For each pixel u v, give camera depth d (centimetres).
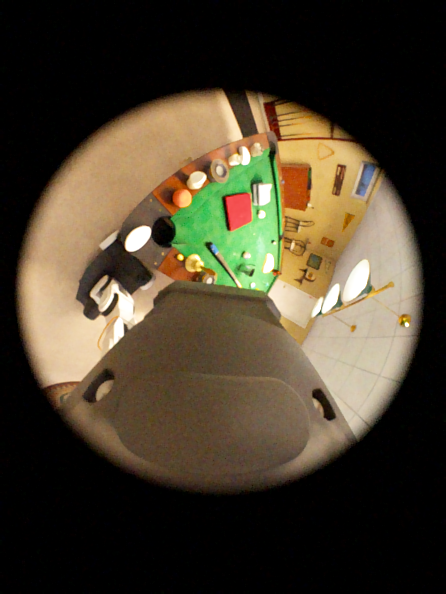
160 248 35.9
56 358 40.8
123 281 77.6
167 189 26.4
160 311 5.5
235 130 64.5
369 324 55.6
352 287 51.9
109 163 31.1
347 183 81.8
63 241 34.6
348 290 54.5
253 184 54.8
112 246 57.1
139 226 27.0
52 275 34.2
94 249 57.7
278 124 61.5
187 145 56.8
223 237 62.2
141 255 32.1
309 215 209.3
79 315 61.8
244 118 53.3
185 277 51.4
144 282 86.6
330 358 94.8
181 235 43.7
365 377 32.7
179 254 43.3
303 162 106.8
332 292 86.2
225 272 80.6
